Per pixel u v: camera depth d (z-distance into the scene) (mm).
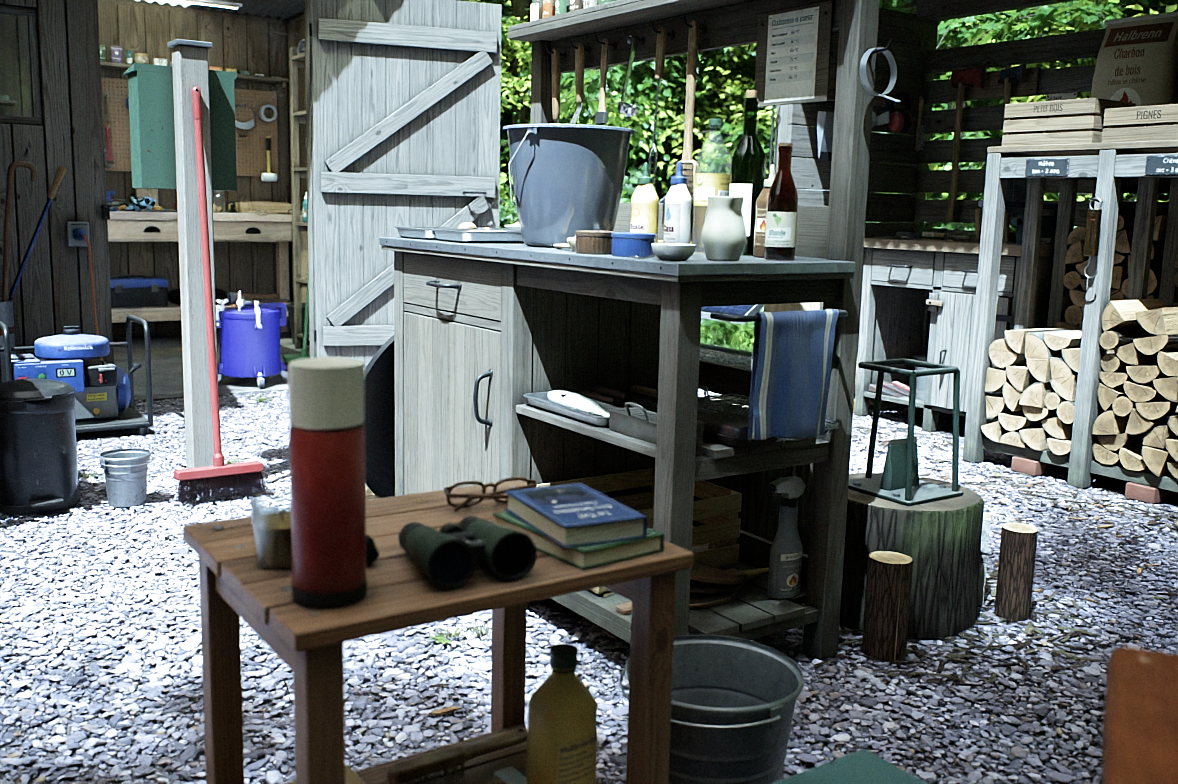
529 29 2978
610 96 13122
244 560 1255
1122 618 2650
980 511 2530
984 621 2634
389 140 5550
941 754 1977
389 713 2054
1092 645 2466
